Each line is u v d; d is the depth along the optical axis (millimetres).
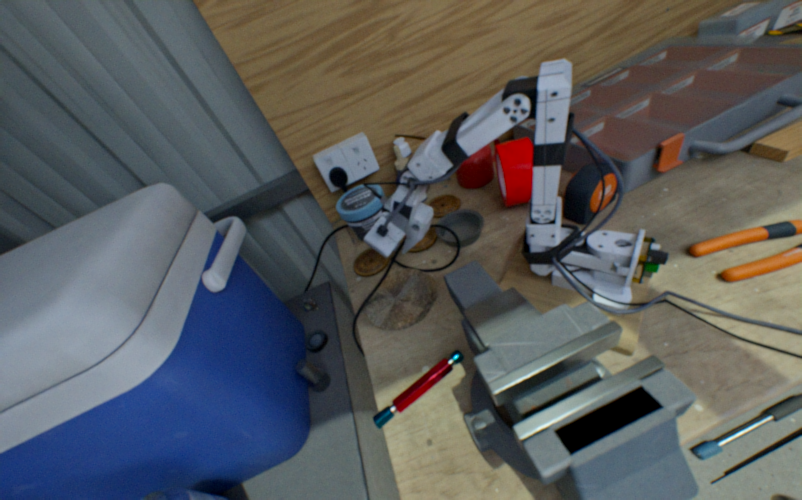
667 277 357
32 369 207
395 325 416
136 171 579
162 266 291
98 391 233
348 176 620
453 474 289
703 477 817
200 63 517
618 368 307
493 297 304
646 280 349
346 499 351
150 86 514
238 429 326
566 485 190
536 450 170
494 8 556
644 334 321
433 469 298
